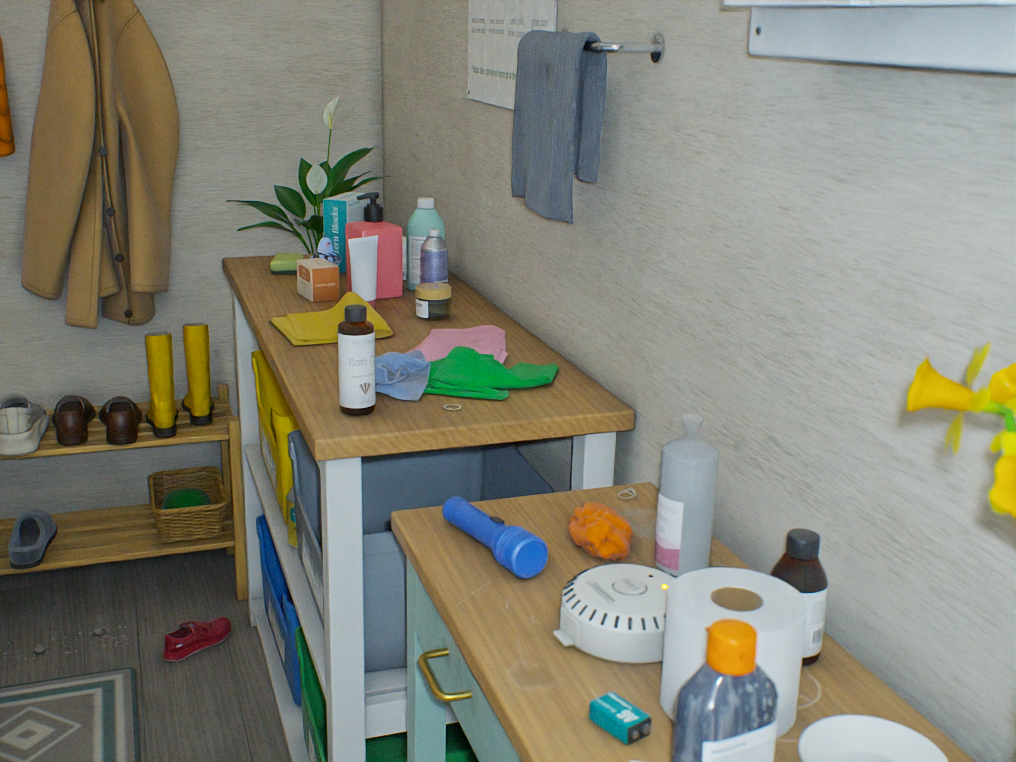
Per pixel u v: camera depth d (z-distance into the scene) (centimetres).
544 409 149.1
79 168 238.5
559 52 143.2
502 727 101.3
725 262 125.1
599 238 157.0
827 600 111.6
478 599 112.8
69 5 233.4
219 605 264.8
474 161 208.0
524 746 91.1
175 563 284.3
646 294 144.4
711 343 129.4
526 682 99.0
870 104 99.6
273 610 232.1
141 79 248.1
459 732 207.0
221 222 269.8
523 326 189.6
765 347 118.6
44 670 238.1
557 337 175.1
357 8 265.4
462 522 125.2
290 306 197.9
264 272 222.9
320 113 269.6
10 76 247.1
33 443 241.6
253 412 241.3
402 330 184.6
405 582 157.2
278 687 220.9
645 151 141.6
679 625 91.5
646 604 103.5
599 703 93.2
